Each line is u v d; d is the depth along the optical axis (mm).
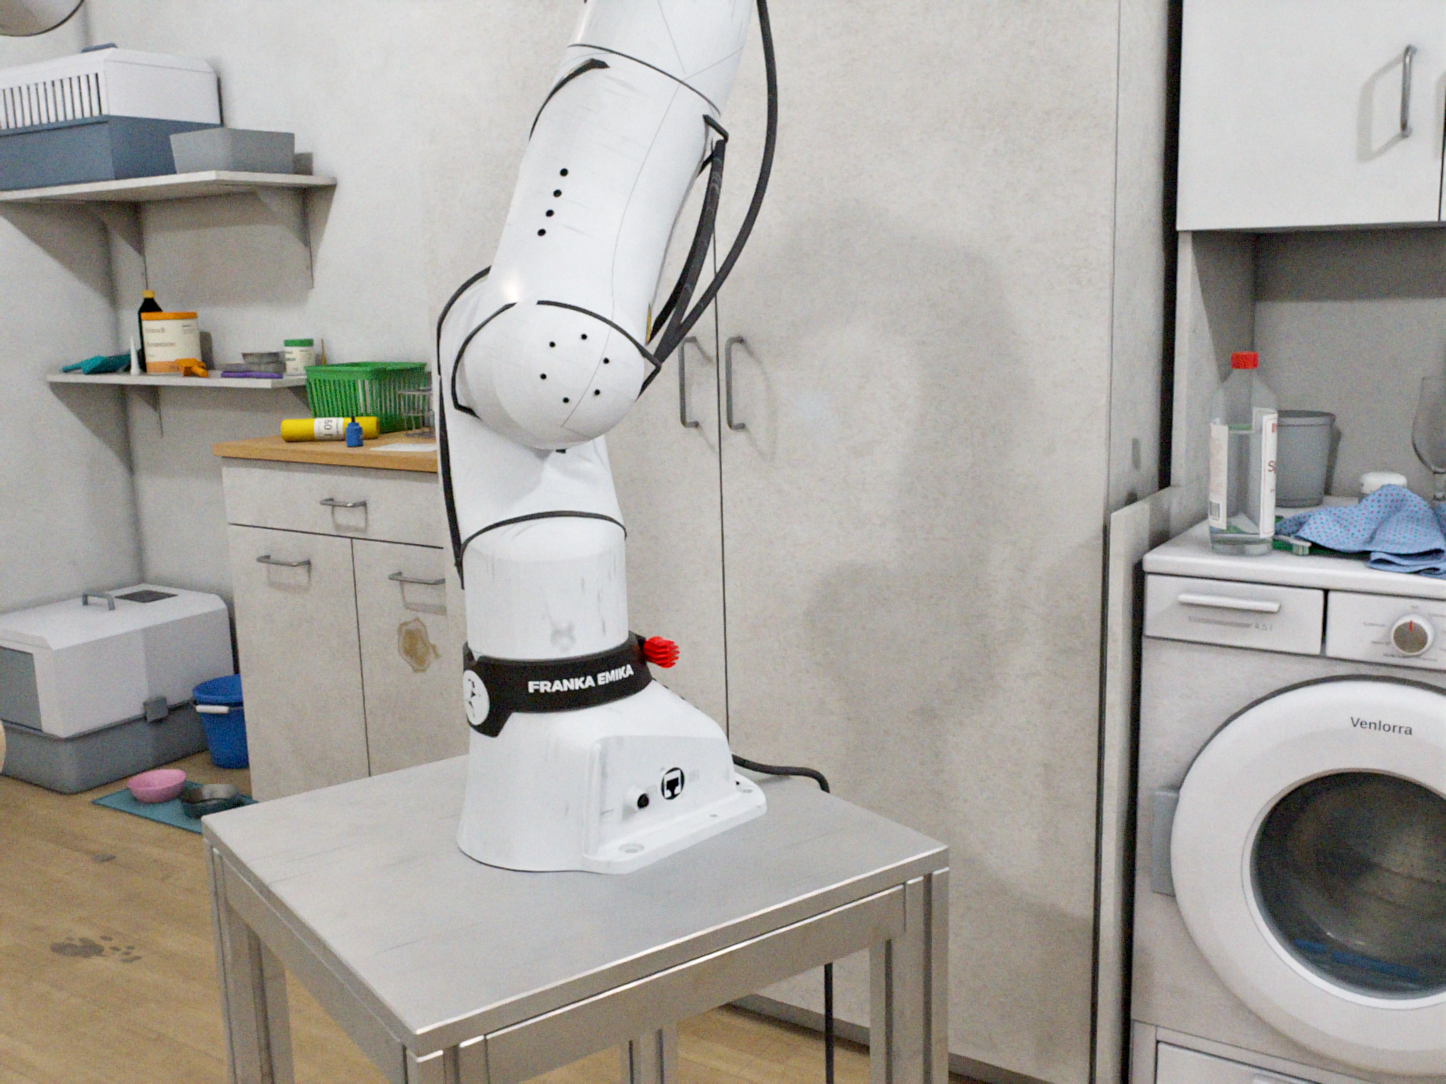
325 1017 2372
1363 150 1770
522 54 2222
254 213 3509
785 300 2037
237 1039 1047
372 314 3342
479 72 2275
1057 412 1843
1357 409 2194
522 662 922
